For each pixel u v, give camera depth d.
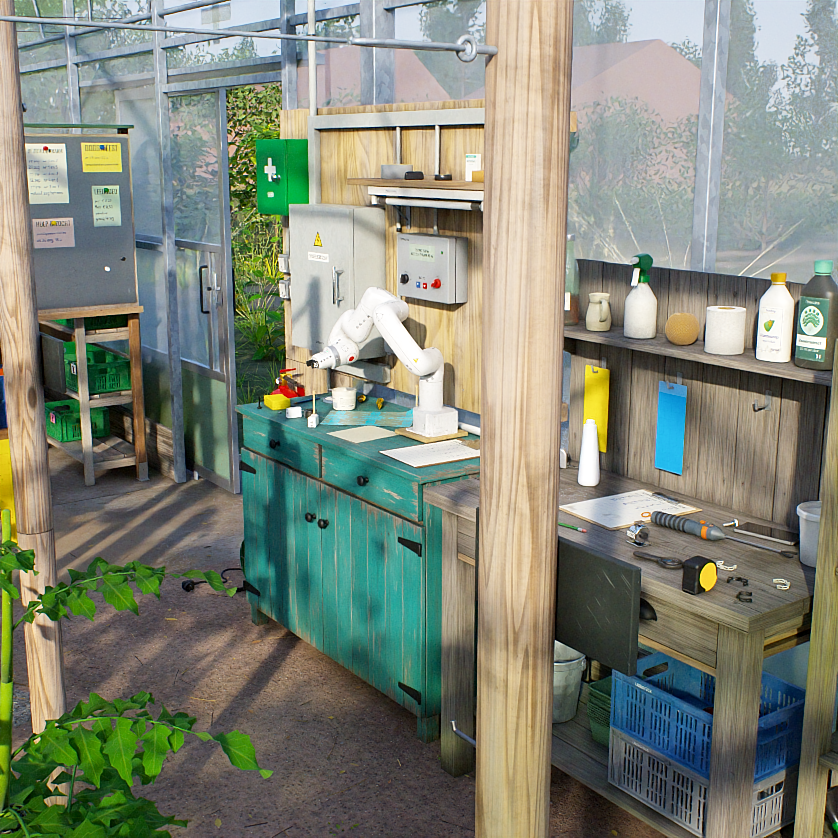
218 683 4.004
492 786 1.175
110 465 6.427
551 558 1.127
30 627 2.547
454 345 4.019
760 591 2.498
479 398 3.942
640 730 2.882
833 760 2.443
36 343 2.427
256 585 4.401
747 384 2.978
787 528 2.916
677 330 2.967
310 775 3.412
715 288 3.022
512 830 1.177
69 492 6.253
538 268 1.048
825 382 2.576
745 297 2.948
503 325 1.065
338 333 3.932
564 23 1.010
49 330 7.604
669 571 2.616
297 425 4.006
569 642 1.166
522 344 1.063
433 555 3.472
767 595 2.475
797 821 2.527
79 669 4.111
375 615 3.710
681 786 2.790
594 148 24.695
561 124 1.029
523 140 1.022
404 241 4.035
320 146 4.567
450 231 3.951
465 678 3.352
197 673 4.081
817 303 2.623
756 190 20.179
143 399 6.467
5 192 2.329
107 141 6.001
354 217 4.182
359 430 3.928
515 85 1.013
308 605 4.075
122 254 6.161
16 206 2.343
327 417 4.116
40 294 5.945
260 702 3.867
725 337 2.846
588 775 3.044
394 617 3.615
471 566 3.284
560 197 1.045
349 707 3.833
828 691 2.435
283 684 3.998
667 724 2.801
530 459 1.089
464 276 3.896
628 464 3.371
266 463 4.198
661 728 2.820
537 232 1.041
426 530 3.439
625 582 1.088
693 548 2.768
